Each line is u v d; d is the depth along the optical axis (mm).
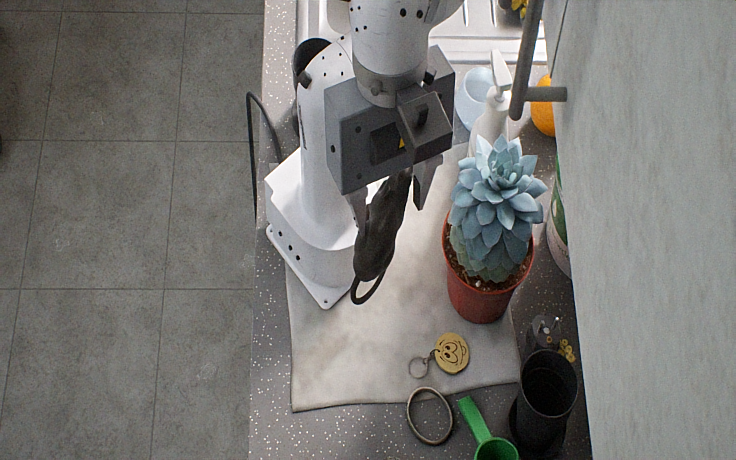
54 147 2606
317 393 1333
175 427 2293
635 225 641
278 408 1324
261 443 1302
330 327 1376
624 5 666
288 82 1553
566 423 1311
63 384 2327
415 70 1028
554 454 1296
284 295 1395
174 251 2489
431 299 1401
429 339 1374
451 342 1367
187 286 2449
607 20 706
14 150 2597
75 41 2757
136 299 2428
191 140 2632
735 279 483
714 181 510
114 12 2806
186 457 2264
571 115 810
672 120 572
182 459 2262
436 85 1076
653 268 605
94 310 2411
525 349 1308
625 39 663
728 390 491
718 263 504
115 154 2604
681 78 558
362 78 1037
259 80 2725
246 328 2407
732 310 487
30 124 2634
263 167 1485
